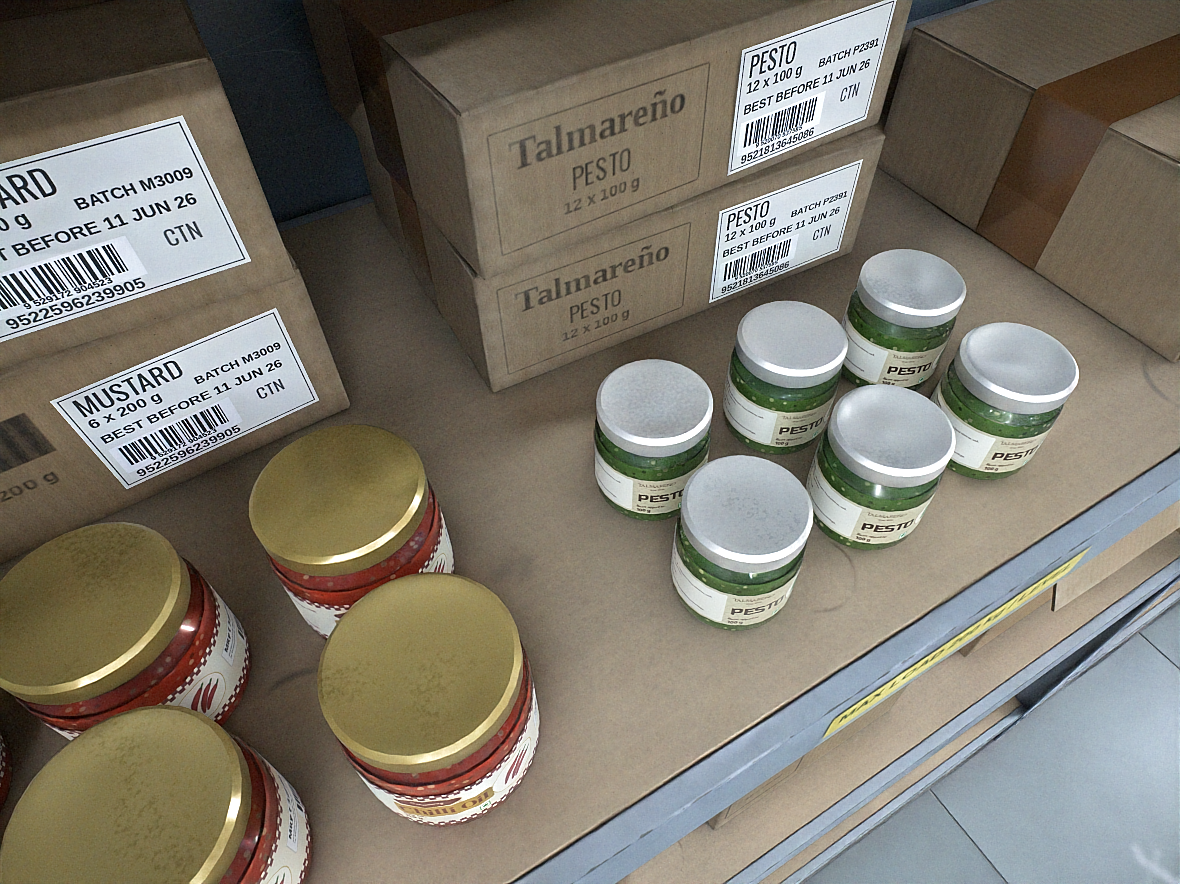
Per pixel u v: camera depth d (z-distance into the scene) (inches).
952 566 14.55
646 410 13.84
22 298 11.79
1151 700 56.78
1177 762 54.04
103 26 11.41
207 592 12.02
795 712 12.91
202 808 9.23
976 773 53.72
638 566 14.62
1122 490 15.64
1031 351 14.66
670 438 13.40
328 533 11.63
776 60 14.91
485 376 17.21
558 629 13.84
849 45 15.73
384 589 11.00
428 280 18.61
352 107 17.13
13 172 10.61
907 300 15.60
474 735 9.75
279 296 14.39
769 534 12.19
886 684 13.80
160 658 11.33
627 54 13.21
